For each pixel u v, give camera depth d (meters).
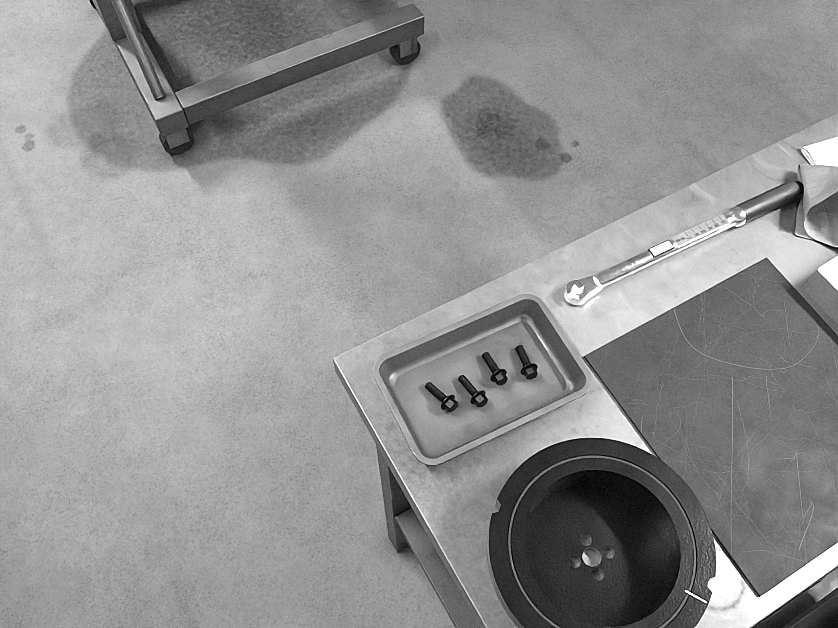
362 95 2.336
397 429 0.909
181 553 1.669
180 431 1.807
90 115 2.298
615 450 0.827
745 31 2.489
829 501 0.862
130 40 2.011
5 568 1.648
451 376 0.940
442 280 2.013
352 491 1.739
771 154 1.119
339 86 2.355
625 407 0.919
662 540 0.829
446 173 2.188
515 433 0.907
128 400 1.845
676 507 0.797
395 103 2.320
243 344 1.920
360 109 2.308
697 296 0.994
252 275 2.020
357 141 2.246
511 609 0.747
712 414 0.914
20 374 1.877
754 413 0.915
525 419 0.883
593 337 0.969
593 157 2.219
